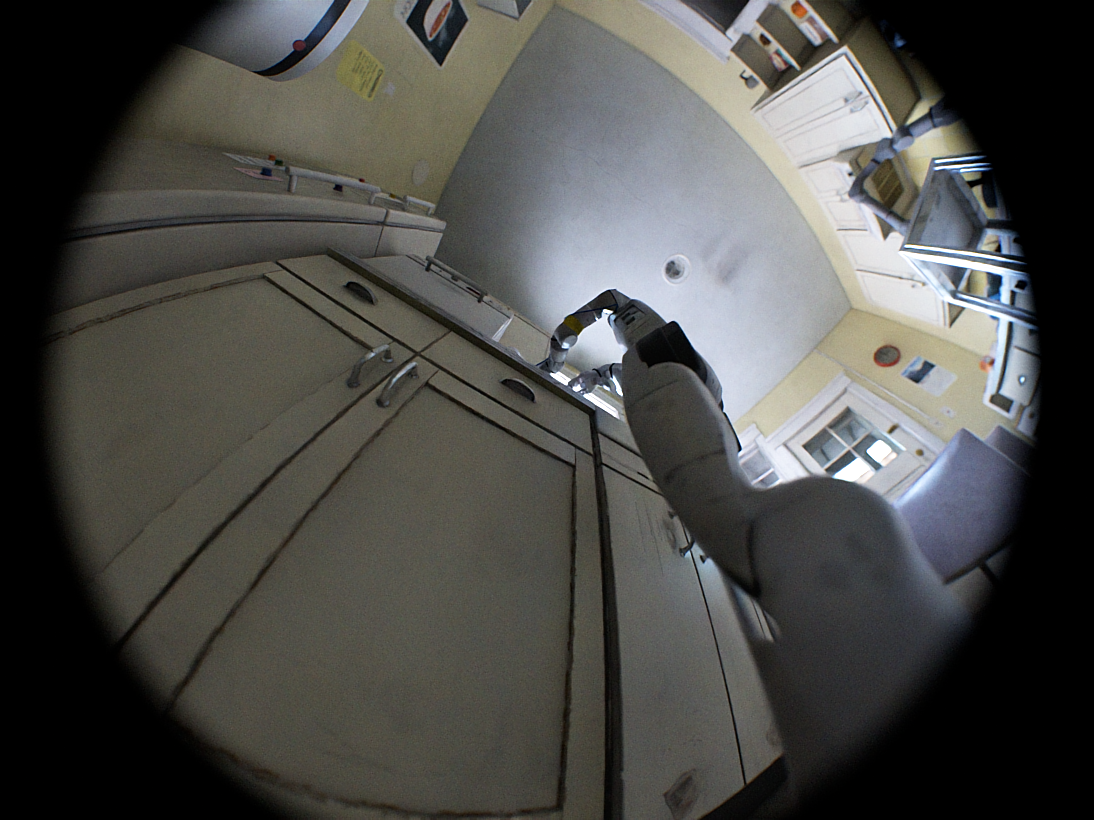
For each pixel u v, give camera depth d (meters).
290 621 0.114
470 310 0.808
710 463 0.156
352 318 0.413
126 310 0.118
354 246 0.634
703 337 2.274
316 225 0.456
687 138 1.374
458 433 0.386
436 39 0.670
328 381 0.302
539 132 1.526
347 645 0.127
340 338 0.370
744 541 0.104
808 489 0.092
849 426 2.314
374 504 0.234
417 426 0.348
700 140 1.358
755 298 1.962
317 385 0.285
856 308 1.652
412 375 0.399
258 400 0.215
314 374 0.293
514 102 1.397
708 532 0.128
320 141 0.675
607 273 2.106
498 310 0.962
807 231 1.504
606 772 0.111
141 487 0.082
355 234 0.606
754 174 1.393
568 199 1.809
